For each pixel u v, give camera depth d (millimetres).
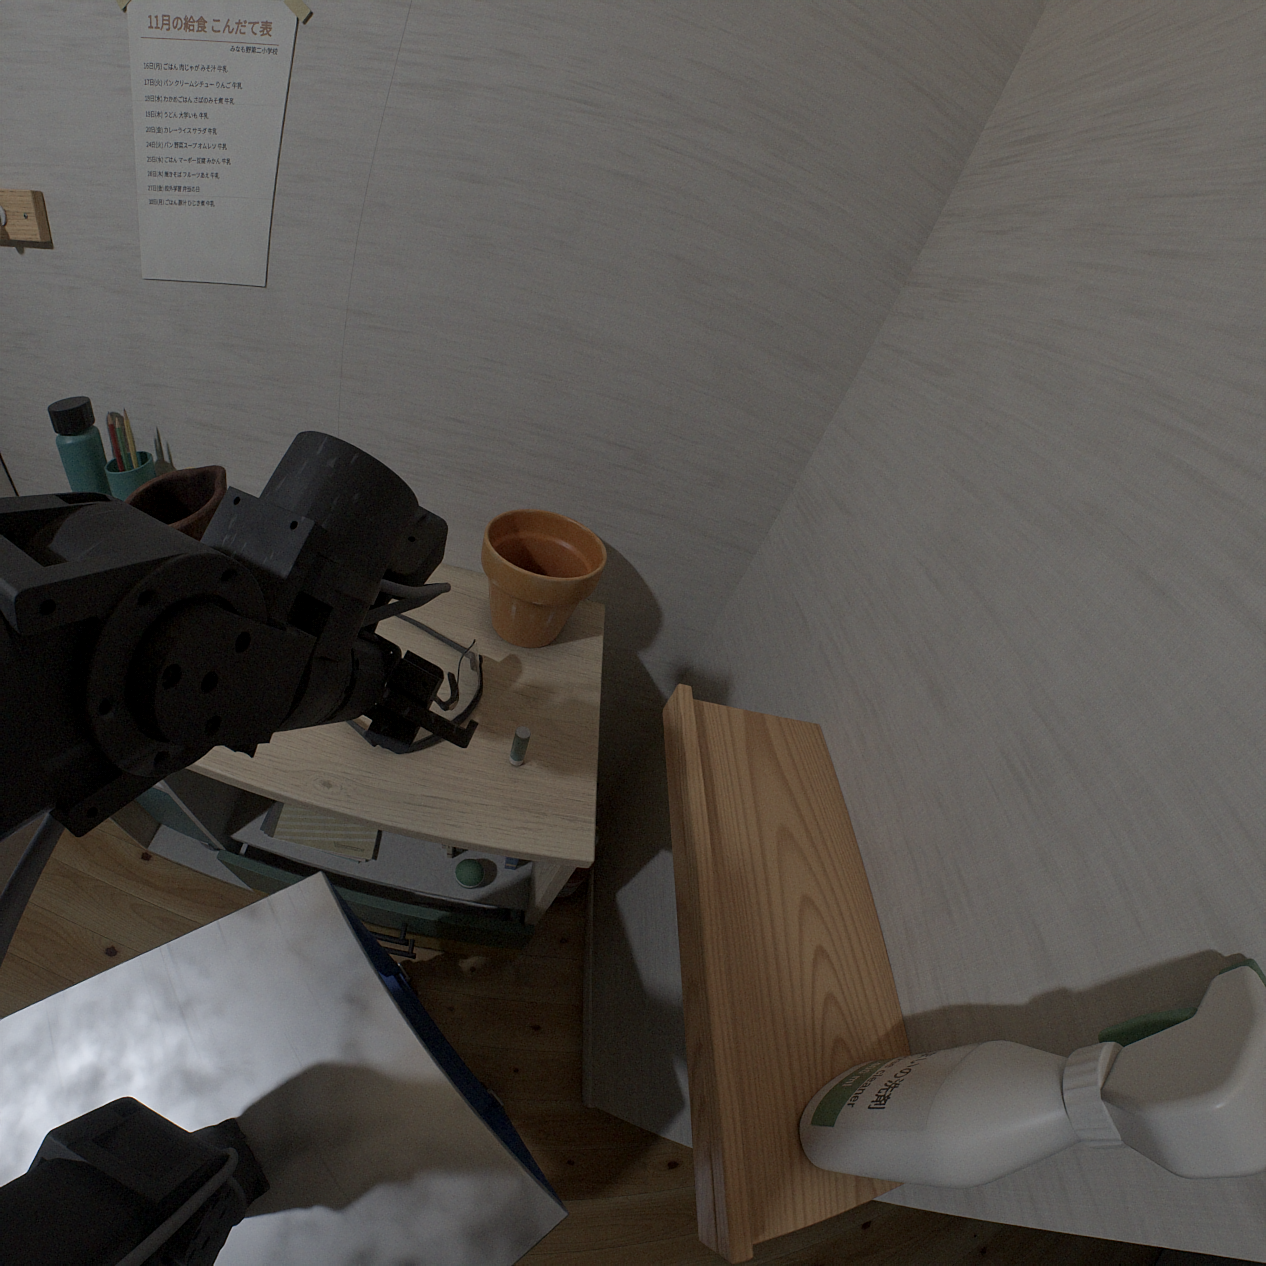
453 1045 681
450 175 296
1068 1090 79
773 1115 161
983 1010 173
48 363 291
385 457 497
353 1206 136
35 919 399
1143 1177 65
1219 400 114
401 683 248
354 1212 134
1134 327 154
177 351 347
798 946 242
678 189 326
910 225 335
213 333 348
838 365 451
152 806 552
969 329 291
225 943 222
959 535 292
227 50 154
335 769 353
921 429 345
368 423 465
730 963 223
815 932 252
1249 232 82
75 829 51
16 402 304
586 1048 742
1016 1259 440
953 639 282
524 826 391
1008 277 246
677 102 264
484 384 453
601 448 516
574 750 473
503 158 292
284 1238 106
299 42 170
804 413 491
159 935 541
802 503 529
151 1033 150
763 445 519
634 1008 607
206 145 207
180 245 266
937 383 328
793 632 490
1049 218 199
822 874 288
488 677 499
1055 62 156
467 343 420
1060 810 179
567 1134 613
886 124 263
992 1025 163
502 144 282
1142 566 158
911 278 369
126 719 62
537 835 390
